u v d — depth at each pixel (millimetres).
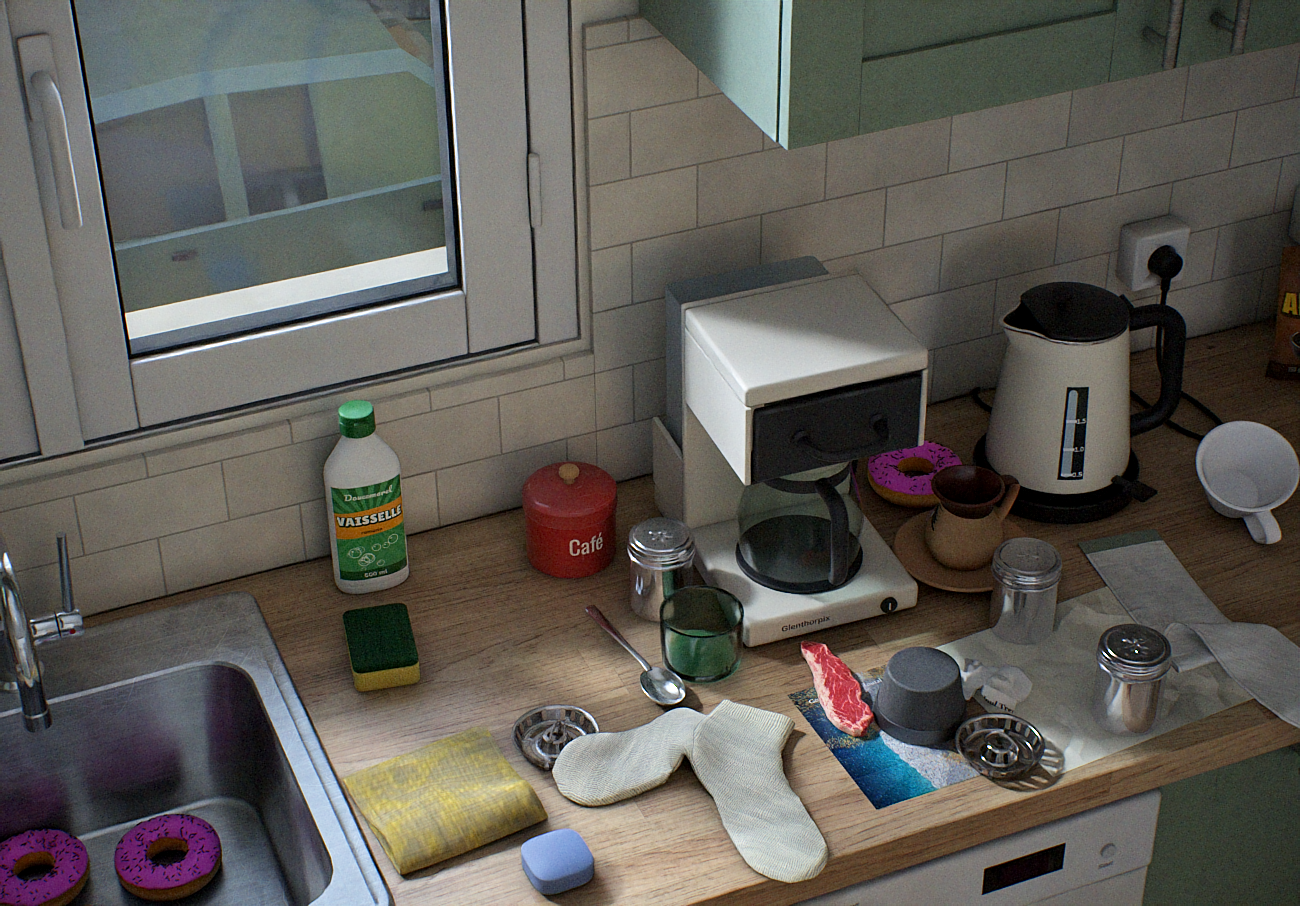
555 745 2160
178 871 2234
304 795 2121
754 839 2054
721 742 2148
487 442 2437
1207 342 2769
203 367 2271
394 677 2243
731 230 2419
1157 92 2553
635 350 2452
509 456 2459
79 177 2114
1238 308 2781
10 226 2099
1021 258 2601
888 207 2487
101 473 2269
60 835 2279
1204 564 2401
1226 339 2774
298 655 2294
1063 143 2538
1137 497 2435
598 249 2365
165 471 2297
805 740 2179
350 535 2329
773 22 1959
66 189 2048
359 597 2372
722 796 2093
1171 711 2208
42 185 2104
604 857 2052
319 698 2239
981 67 2033
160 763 2322
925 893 2156
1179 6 2029
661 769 2134
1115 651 2145
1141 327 2436
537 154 2287
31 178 2083
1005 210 2555
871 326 2211
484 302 2362
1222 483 2485
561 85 2265
